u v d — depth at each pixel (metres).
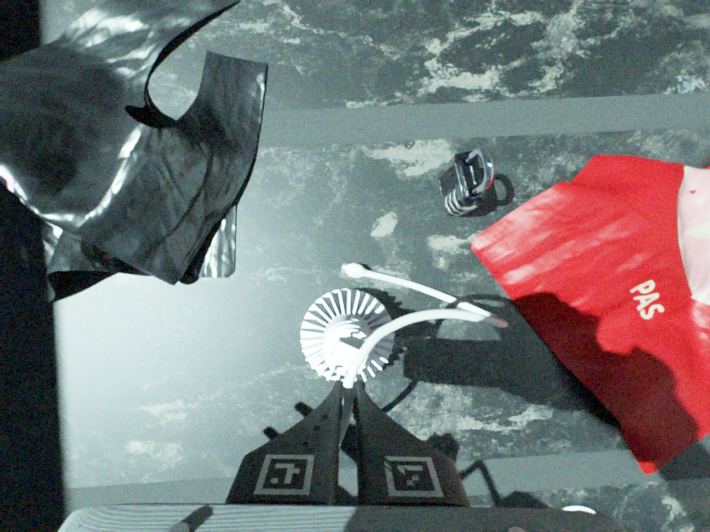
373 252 0.310
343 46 0.308
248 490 0.113
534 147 0.314
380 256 0.310
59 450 0.302
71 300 0.302
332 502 0.112
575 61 0.314
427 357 0.312
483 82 0.312
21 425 0.301
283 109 0.307
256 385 0.307
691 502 0.320
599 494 0.317
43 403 0.302
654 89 0.317
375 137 0.309
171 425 0.305
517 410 0.314
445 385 0.312
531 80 0.313
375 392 0.310
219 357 0.306
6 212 0.293
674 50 0.317
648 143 0.317
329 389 0.309
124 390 0.304
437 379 0.312
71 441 0.303
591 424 0.316
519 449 0.315
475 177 0.261
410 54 0.310
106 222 0.246
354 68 0.309
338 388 0.188
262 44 0.306
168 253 0.278
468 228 0.312
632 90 0.316
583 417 0.316
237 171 0.295
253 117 0.303
